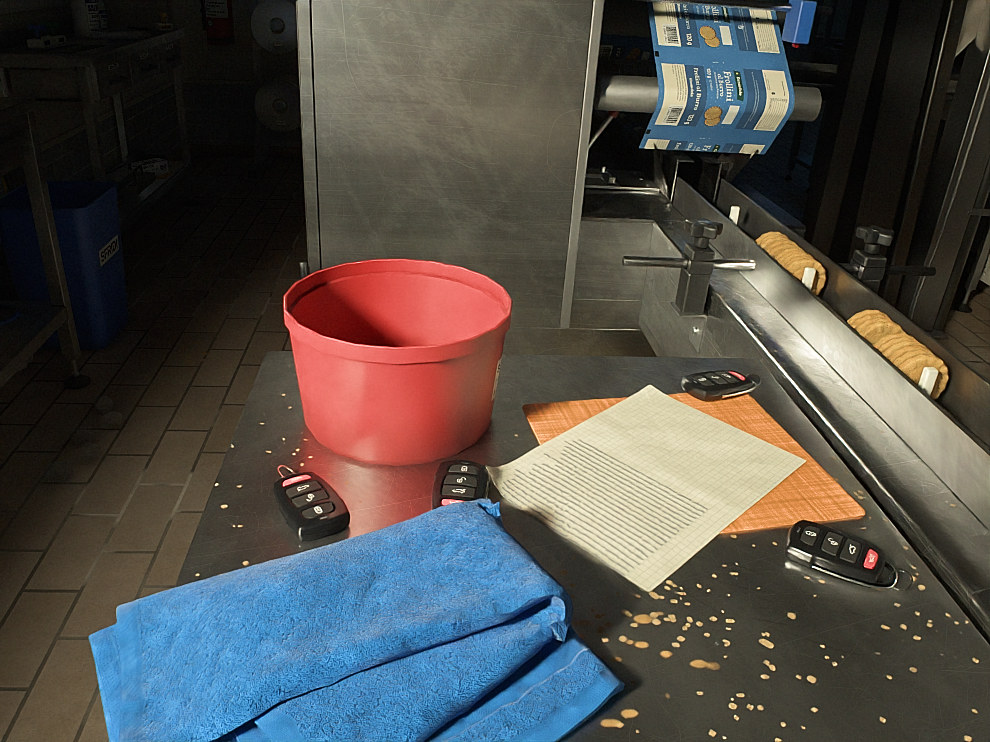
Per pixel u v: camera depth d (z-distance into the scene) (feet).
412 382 1.723
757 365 2.432
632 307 3.999
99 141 9.376
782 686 1.326
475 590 1.327
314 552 1.418
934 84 8.628
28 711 4.472
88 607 5.228
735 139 3.873
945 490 1.875
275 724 1.123
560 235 3.789
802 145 21.706
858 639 1.430
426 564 1.395
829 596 1.530
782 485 1.854
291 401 2.082
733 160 4.096
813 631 1.444
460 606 1.288
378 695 1.174
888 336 2.290
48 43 9.422
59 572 5.501
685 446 1.981
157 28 11.856
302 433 1.948
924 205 9.772
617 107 3.642
